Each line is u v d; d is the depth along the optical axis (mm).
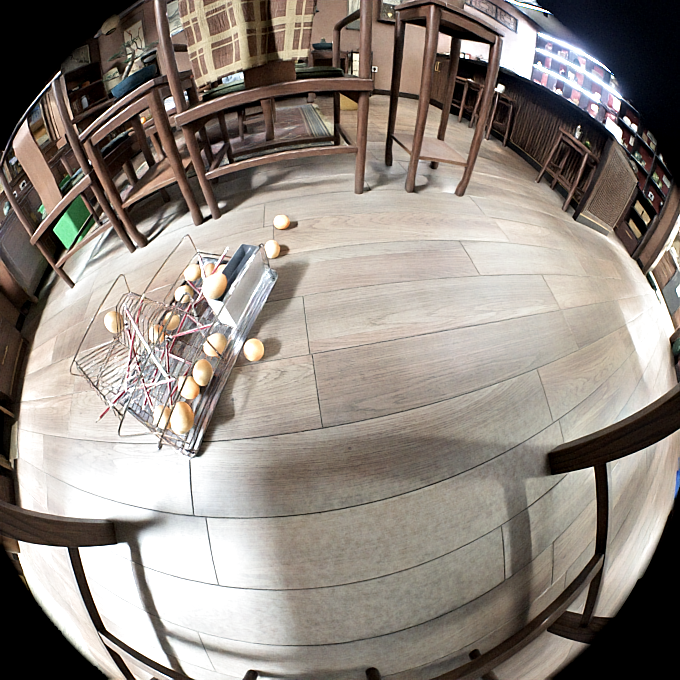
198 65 268
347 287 599
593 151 539
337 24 354
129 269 692
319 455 432
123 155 533
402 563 333
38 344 570
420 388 484
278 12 190
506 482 381
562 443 395
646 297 709
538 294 601
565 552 252
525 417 439
